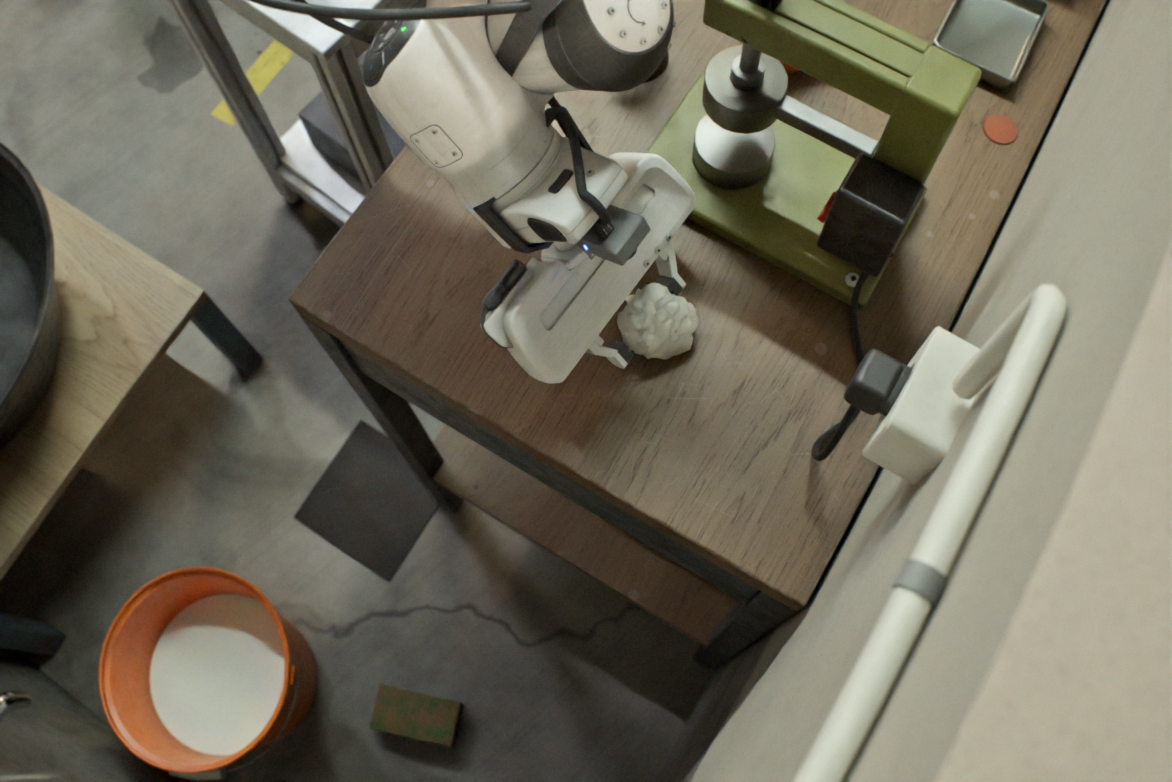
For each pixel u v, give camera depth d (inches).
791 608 31.50
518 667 60.06
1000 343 18.67
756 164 33.51
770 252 33.61
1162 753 10.33
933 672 12.89
